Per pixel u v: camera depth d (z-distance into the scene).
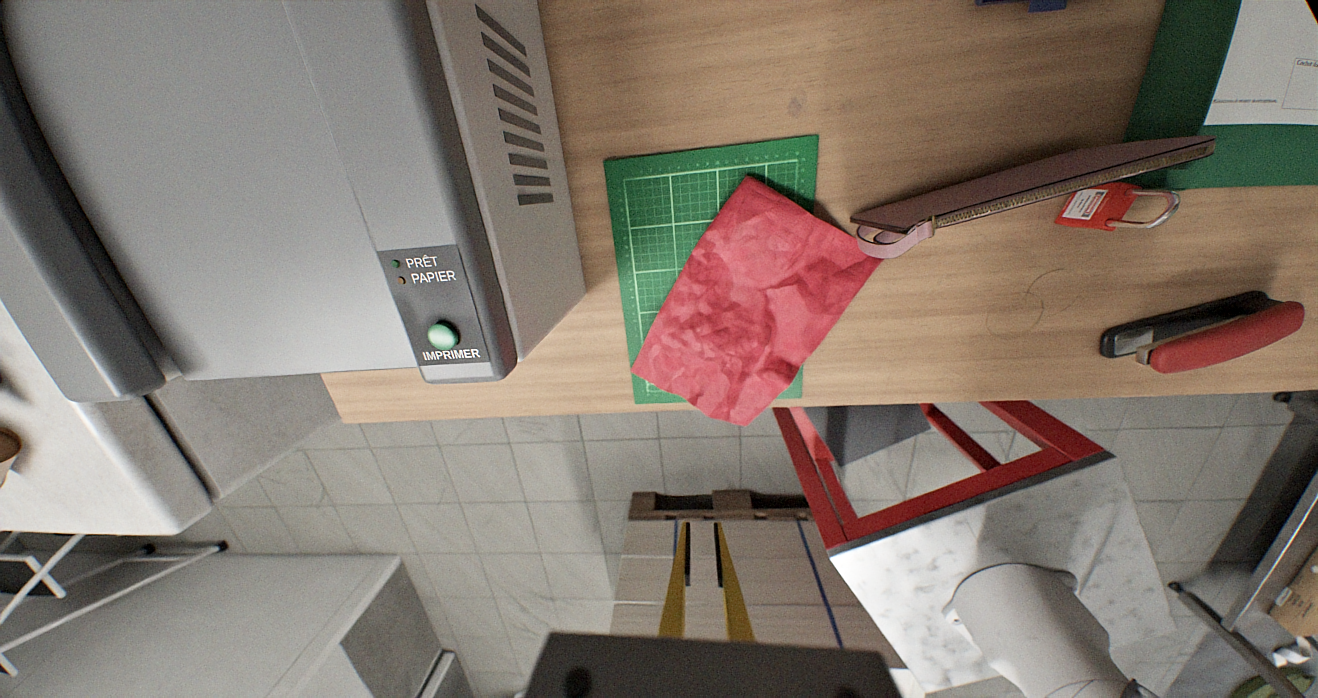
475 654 2.123
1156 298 0.418
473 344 0.247
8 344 0.456
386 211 0.219
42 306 0.266
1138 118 0.352
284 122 0.240
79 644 1.583
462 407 0.556
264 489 1.759
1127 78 0.348
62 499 0.560
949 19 0.344
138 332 0.313
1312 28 0.311
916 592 0.624
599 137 0.404
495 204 0.258
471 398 0.549
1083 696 0.454
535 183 0.325
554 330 0.496
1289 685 1.150
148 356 0.306
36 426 0.506
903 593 0.627
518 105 0.301
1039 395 0.472
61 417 0.495
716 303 0.453
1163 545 1.444
